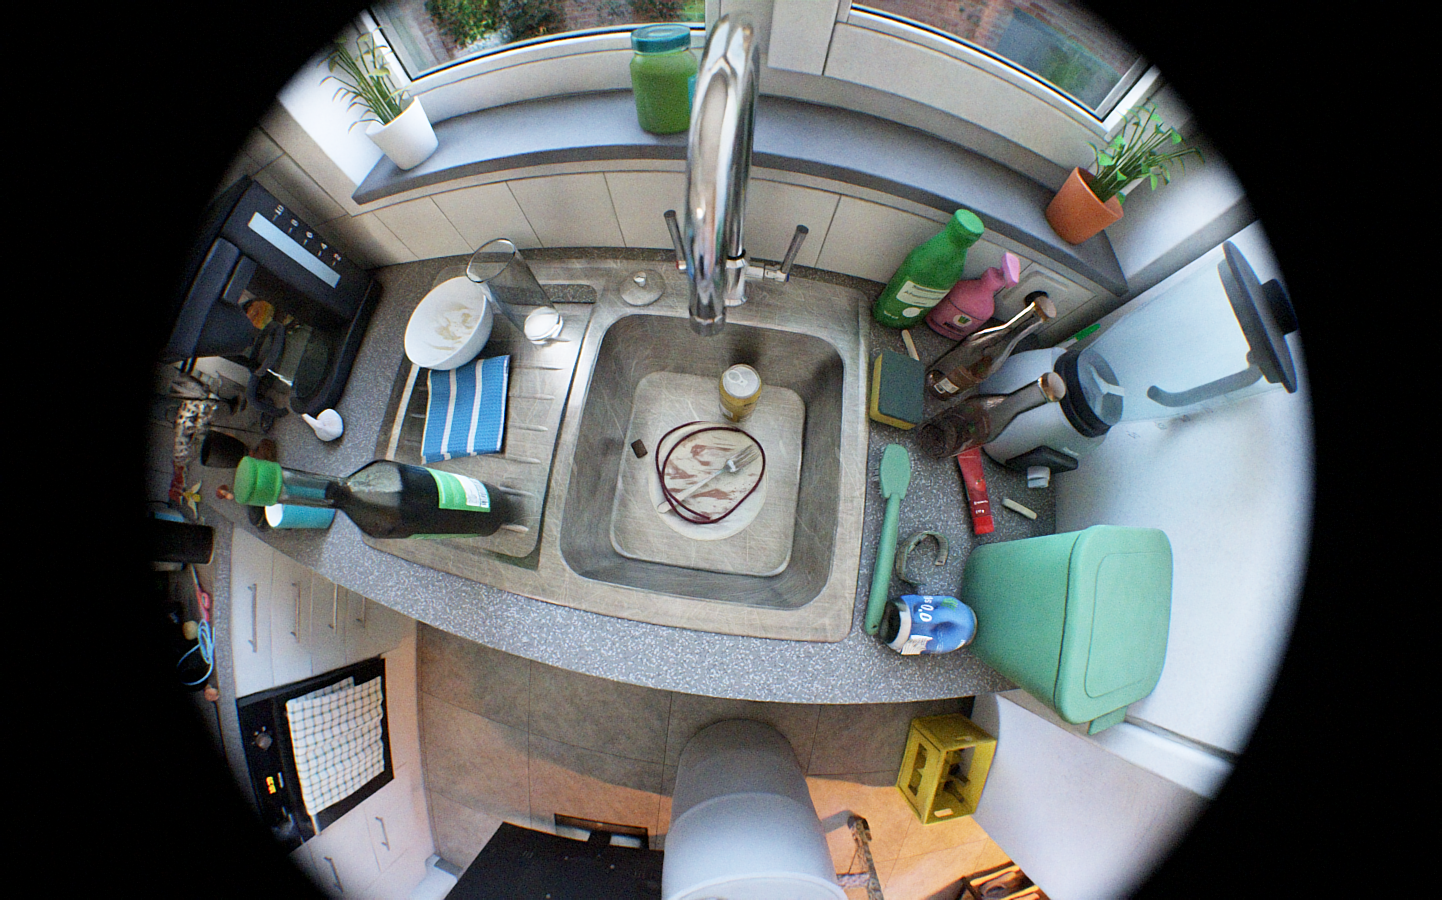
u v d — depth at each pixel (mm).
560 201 376
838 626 389
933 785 904
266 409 301
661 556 564
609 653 377
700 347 525
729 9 203
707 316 203
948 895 976
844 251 429
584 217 408
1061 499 431
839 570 401
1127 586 210
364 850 537
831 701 375
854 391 440
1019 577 292
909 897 986
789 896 449
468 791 1038
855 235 395
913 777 1077
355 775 591
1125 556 215
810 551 484
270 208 191
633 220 415
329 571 367
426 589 376
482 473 411
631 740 1145
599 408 474
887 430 436
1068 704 193
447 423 413
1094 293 344
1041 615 250
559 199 372
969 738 1088
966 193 289
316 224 313
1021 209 294
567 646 376
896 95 273
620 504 576
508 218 398
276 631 499
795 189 341
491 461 414
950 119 280
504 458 413
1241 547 148
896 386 411
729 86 98
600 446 495
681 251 379
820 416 528
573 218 409
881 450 431
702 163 117
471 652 1171
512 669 1171
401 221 365
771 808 674
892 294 401
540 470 415
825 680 380
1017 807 715
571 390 428
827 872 511
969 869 1011
